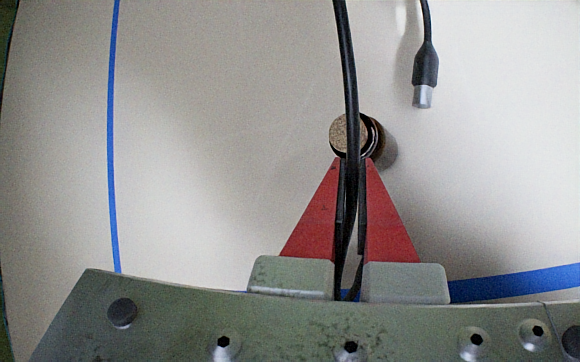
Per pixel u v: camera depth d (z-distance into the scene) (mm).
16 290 455
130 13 312
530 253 139
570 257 129
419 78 160
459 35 161
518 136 145
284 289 71
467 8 159
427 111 169
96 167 320
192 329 55
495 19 151
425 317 53
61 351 51
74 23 386
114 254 295
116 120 306
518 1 145
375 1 185
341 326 53
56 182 371
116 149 302
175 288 63
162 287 63
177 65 266
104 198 308
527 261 140
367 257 79
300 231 88
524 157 144
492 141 152
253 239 218
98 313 58
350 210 117
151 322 57
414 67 164
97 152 320
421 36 172
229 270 226
